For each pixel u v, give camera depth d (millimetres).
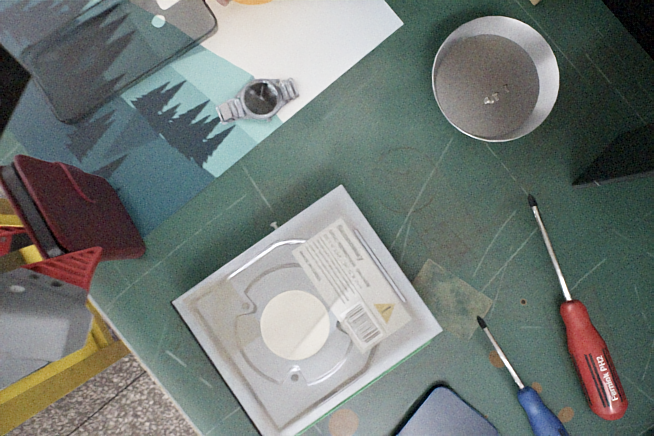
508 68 436
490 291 441
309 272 400
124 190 443
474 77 436
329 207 403
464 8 450
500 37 437
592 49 449
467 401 438
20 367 983
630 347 439
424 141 446
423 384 438
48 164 339
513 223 443
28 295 219
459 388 438
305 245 401
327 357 398
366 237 402
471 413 430
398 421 437
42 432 1226
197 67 447
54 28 448
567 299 425
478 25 426
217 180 445
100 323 1111
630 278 441
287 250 402
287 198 444
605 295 441
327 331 398
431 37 449
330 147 446
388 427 437
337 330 399
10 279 228
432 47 449
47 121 445
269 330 398
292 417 397
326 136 446
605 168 407
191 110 446
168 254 442
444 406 430
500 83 435
